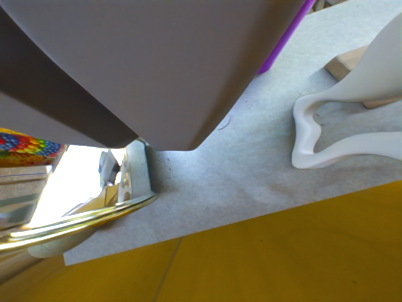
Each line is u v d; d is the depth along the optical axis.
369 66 0.076
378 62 0.071
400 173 0.131
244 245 0.317
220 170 0.154
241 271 0.249
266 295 0.198
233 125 0.162
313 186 0.138
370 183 0.132
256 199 0.143
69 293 0.333
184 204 0.151
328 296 0.176
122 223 0.156
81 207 0.071
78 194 0.074
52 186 0.073
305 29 0.176
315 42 0.171
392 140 0.061
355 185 0.134
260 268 0.245
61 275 0.429
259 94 0.166
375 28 0.164
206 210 0.147
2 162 0.103
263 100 0.164
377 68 0.071
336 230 0.283
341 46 0.165
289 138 0.151
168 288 0.259
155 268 0.328
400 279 0.172
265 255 0.271
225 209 0.145
